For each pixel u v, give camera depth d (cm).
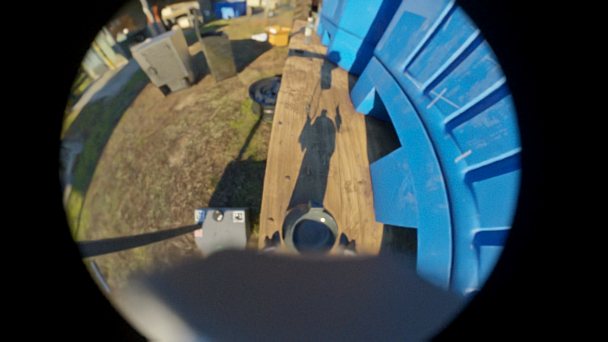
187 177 77.4
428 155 15.4
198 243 50.8
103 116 75.0
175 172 77.0
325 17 59.4
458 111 8.9
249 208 75.7
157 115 92.6
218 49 87.1
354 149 37.6
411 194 18.3
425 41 10.9
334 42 50.4
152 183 69.0
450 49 6.8
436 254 9.6
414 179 18.1
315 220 18.7
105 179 54.2
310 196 30.0
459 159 9.3
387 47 21.2
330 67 59.2
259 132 100.0
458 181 9.2
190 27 266.8
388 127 46.1
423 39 10.9
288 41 203.4
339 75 56.6
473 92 5.8
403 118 21.3
